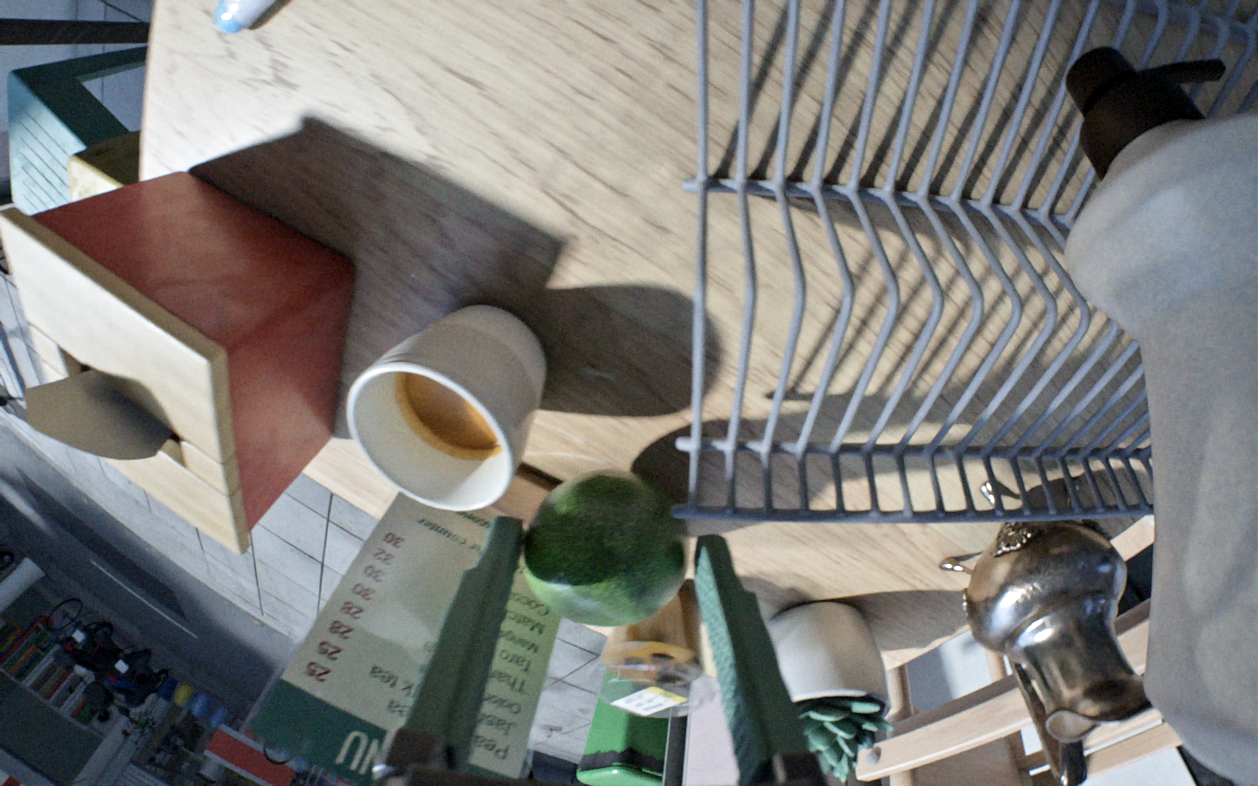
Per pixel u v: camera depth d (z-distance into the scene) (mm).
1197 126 54
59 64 405
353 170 164
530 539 170
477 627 121
